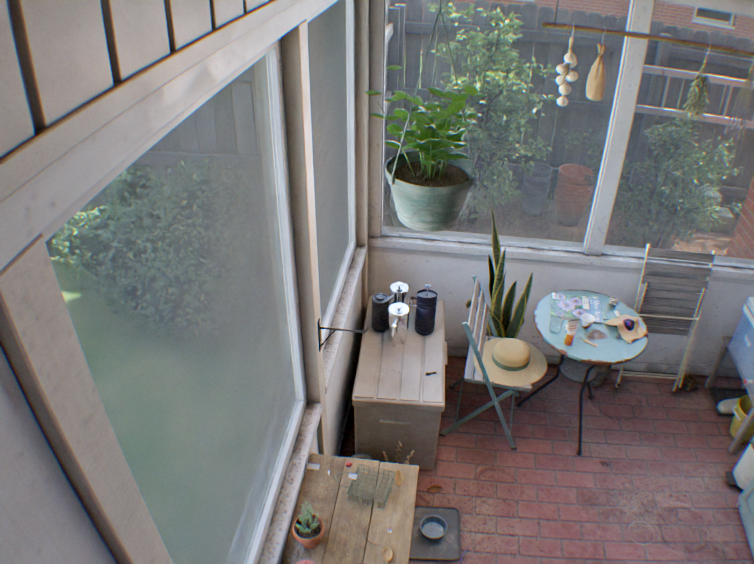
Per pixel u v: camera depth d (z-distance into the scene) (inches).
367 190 122.89
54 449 25.55
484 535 105.44
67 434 25.09
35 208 21.86
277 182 68.06
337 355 101.06
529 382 114.30
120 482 30.21
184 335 46.45
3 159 17.25
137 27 24.79
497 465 119.28
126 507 30.91
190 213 45.63
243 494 65.07
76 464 26.00
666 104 192.89
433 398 107.41
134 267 37.48
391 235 131.17
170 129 37.36
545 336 110.48
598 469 117.58
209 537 54.48
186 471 48.31
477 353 110.18
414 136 52.10
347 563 68.69
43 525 24.47
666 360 139.65
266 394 72.17
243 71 49.55
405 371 113.33
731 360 136.91
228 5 34.97
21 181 18.22
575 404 133.38
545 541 103.90
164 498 44.01
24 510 23.07
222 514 58.11
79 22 20.42
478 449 122.81
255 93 57.97
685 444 122.14
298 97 62.76
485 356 120.12
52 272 23.42
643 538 103.09
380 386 109.90
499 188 196.89
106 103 22.90
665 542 102.03
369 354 117.28
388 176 53.64
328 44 88.84
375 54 107.97
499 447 123.22
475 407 133.09
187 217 45.14
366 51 104.37
